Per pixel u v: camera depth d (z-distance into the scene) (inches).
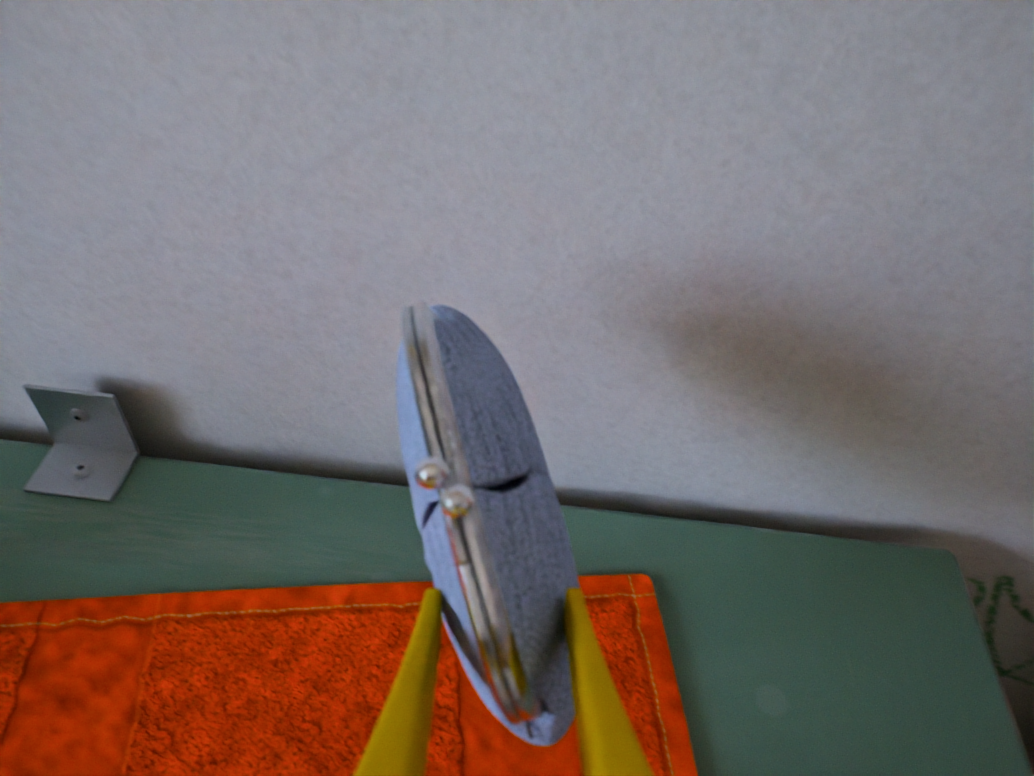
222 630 11.75
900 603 13.02
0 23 9.32
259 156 10.28
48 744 10.46
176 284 12.04
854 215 10.05
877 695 11.86
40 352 13.47
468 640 6.42
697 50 8.76
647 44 8.76
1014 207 9.75
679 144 9.58
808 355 11.82
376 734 5.15
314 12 8.87
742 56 8.76
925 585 13.30
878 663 12.23
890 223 10.08
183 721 10.78
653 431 13.39
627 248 10.75
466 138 9.80
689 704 11.57
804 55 8.68
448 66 9.17
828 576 13.31
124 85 9.74
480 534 6.04
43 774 10.19
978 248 10.22
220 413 14.18
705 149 9.60
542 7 8.59
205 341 12.88
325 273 11.59
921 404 12.32
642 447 13.72
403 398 7.05
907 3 8.20
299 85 9.51
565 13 8.61
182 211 11.04
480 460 6.53
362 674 11.41
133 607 11.91
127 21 9.15
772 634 12.47
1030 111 8.88
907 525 14.58
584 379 12.65
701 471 14.03
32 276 12.21
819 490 14.09
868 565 13.52
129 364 13.47
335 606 12.13
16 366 13.80
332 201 10.67
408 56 9.13
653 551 13.44
